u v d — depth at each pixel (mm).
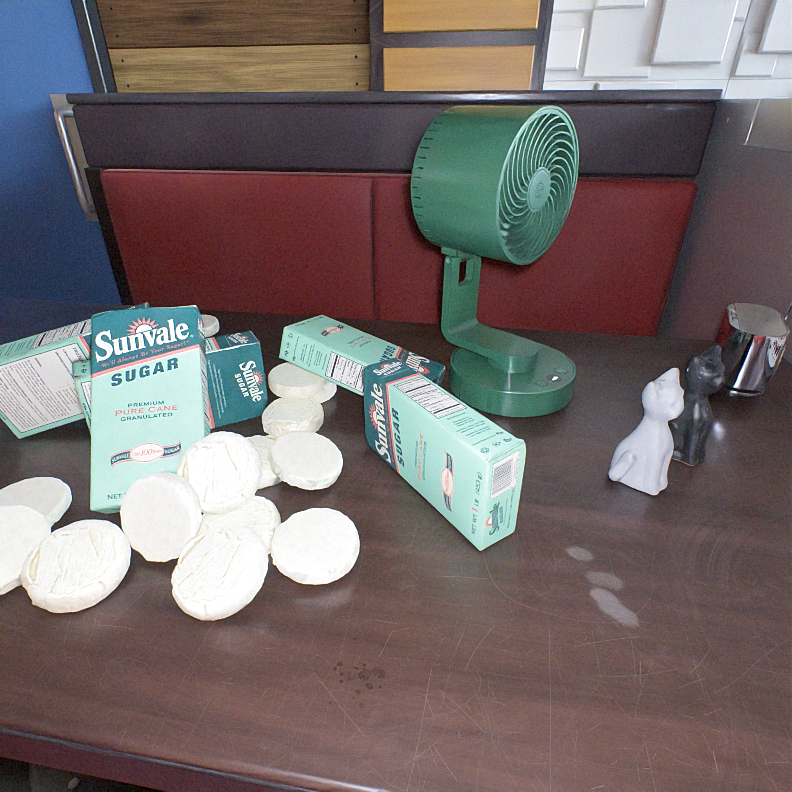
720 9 1219
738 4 1218
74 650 323
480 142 470
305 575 353
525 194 497
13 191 1410
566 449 510
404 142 1063
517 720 286
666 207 1012
